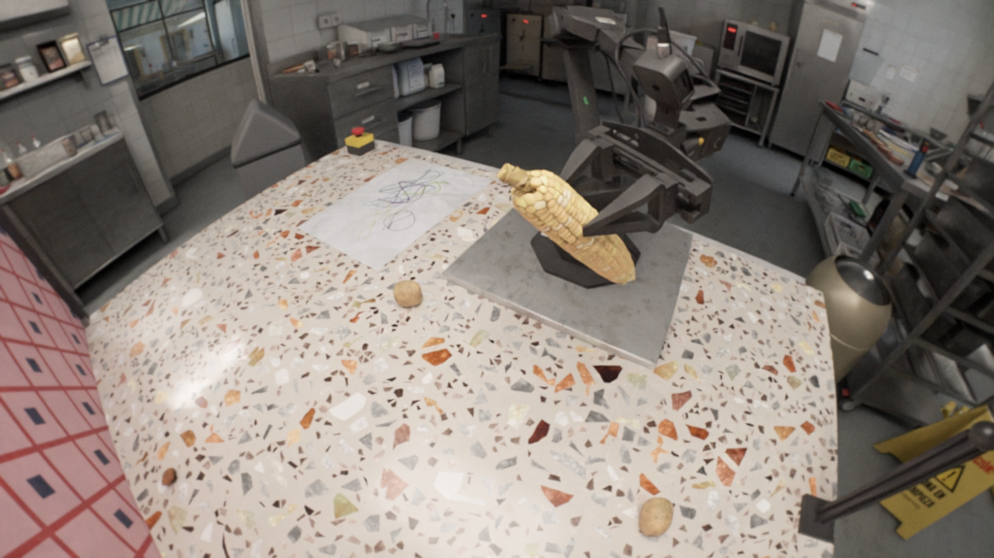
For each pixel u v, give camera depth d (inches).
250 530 12.60
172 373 18.91
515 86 179.57
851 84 98.16
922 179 36.46
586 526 14.12
